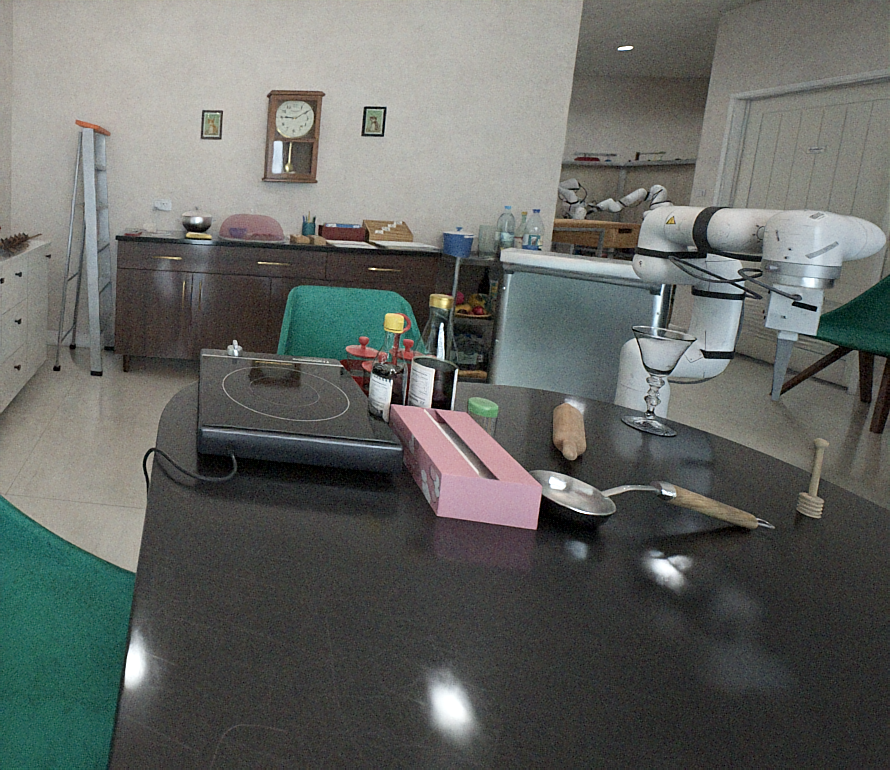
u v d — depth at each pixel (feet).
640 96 19.843
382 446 2.286
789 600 1.709
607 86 19.924
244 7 9.811
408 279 8.659
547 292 6.157
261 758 1.174
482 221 9.792
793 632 1.581
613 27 14.190
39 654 2.383
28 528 2.860
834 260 2.425
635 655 1.479
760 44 11.899
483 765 1.179
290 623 1.539
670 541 1.981
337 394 2.786
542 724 1.275
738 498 2.288
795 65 11.177
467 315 8.883
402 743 1.218
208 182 10.245
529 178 9.622
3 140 10.119
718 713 1.321
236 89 9.992
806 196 11.084
